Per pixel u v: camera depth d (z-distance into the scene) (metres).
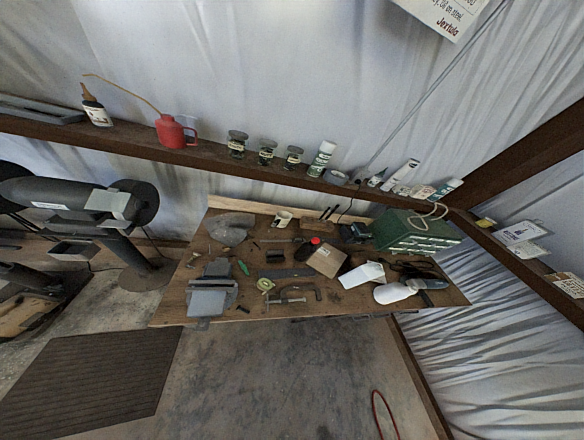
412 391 1.202
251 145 0.820
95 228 0.641
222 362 1.025
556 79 0.666
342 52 0.549
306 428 0.926
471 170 1.045
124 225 0.574
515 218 0.982
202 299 0.440
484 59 0.595
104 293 1.106
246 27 0.492
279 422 0.913
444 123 0.780
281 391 1.006
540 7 0.506
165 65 0.547
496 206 1.069
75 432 0.721
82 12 0.447
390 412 1.070
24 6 0.433
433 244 0.899
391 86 0.639
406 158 0.932
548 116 0.796
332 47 0.538
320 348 1.234
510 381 0.880
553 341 0.788
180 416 0.834
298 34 0.510
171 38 0.499
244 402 0.930
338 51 0.547
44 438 0.693
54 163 0.795
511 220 0.998
